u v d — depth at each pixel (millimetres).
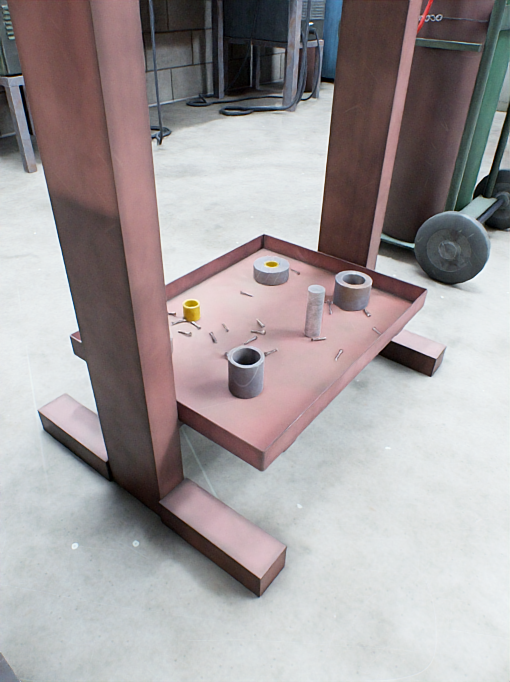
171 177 2074
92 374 686
